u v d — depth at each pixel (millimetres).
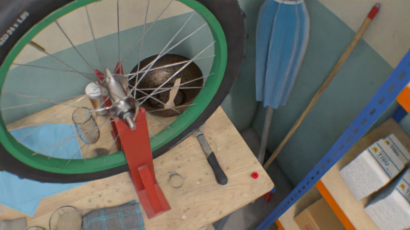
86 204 779
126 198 803
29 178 581
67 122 929
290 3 829
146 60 973
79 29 799
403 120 943
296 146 1637
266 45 964
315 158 1513
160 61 1006
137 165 684
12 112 880
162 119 970
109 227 743
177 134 786
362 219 748
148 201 797
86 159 706
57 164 627
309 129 1477
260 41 954
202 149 918
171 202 810
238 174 879
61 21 746
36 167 576
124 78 593
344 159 860
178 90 1018
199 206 810
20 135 872
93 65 932
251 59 1392
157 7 888
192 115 761
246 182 865
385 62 935
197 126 795
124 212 763
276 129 1767
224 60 638
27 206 750
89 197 792
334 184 808
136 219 763
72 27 780
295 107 1520
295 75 1026
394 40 869
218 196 833
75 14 754
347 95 1161
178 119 782
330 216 1044
